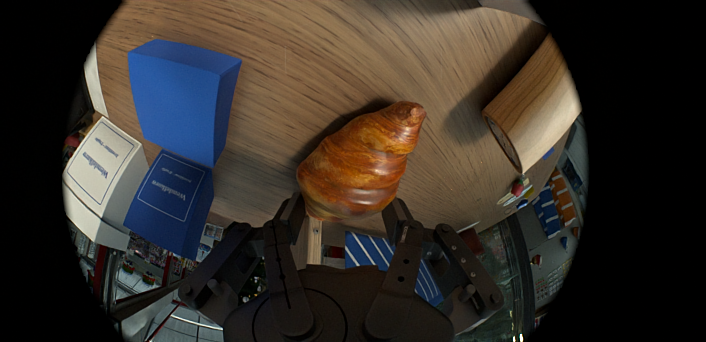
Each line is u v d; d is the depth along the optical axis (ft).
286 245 0.218
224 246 0.225
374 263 0.649
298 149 0.365
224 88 0.196
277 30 0.174
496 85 0.188
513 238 0.956
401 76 0.226
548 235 1.868
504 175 0.432
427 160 0.383
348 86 0.250
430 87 0.233
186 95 0.172
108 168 0.197
